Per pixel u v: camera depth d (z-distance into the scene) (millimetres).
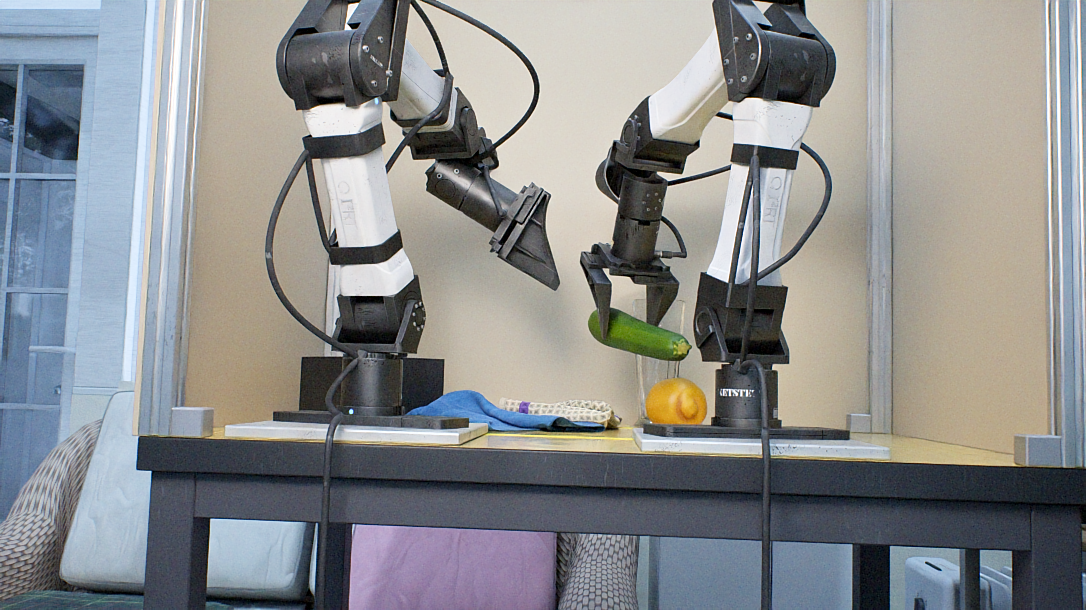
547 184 1465
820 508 826
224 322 1053
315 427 879
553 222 1460
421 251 1469
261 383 1173
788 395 1415
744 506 831
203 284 995
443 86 1077
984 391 1049
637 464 830
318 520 853
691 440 852
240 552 1977
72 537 2008
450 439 854
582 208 1459
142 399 862
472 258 1463
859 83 1448
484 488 846
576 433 1128
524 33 1488
